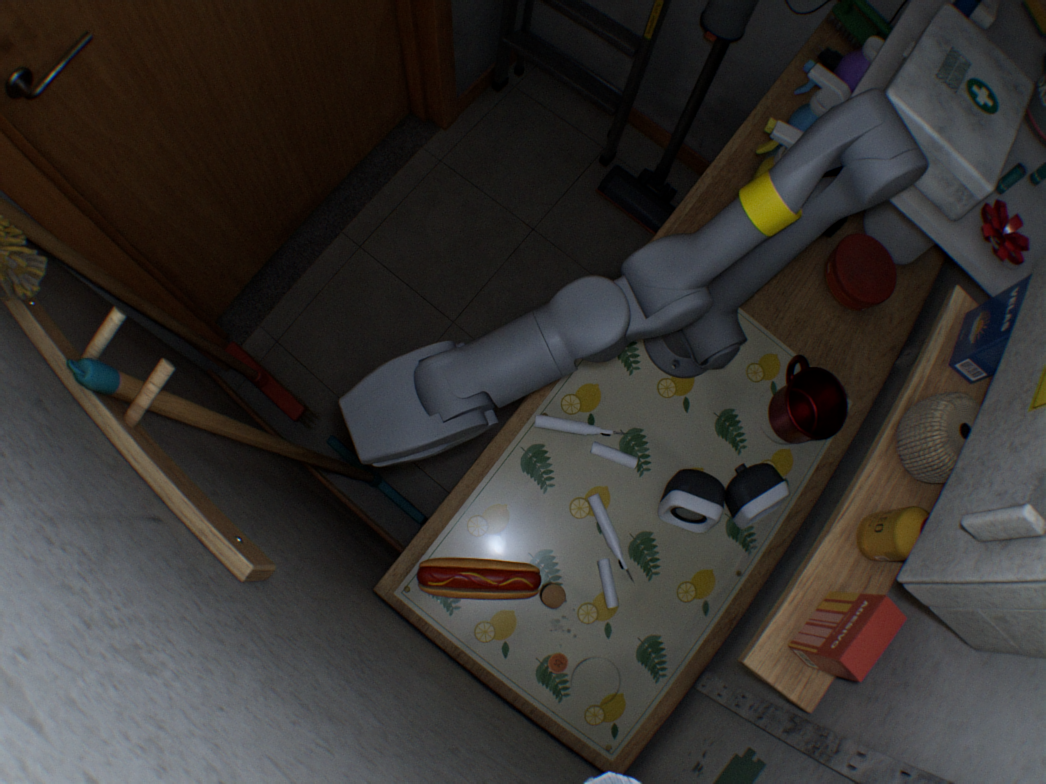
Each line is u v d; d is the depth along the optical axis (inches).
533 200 74.07
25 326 19.35
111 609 10.35
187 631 12.31
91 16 32.31
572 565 33.33
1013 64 22.64
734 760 23.72
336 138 66.70
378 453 23.96
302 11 49.06
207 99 46.99
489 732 23.88
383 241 72.35
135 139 43.02
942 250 38.37
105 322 20.20
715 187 38.44
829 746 18.12
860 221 38.46
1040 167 23.67
